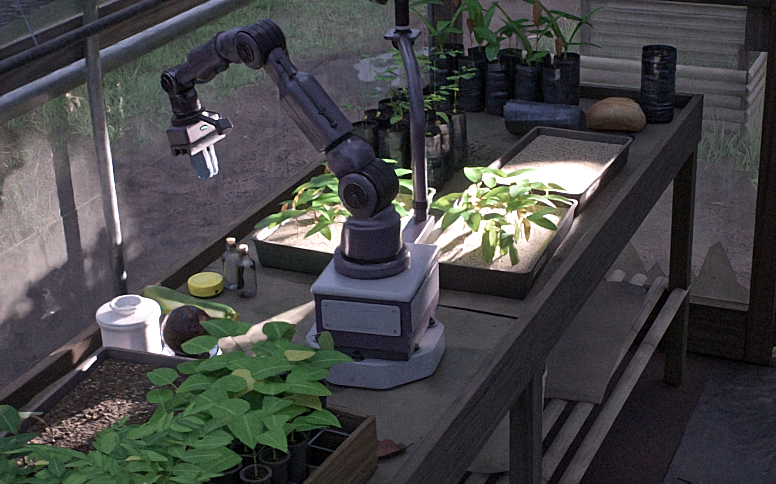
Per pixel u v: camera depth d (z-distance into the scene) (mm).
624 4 6576
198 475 1673
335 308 2307
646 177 3143
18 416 1887
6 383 4040
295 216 2755
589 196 3023
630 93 3666
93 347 2499
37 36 2439
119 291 2743
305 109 2286
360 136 3143
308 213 2935
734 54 6441
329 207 2787
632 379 3339
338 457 1987
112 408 2218
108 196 2662
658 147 3257
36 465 1663
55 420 2190
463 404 2215
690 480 3460
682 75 5552
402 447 2168
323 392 1918
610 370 3372
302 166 5596
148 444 1705
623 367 3996
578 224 2949
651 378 3932
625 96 3675
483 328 2536
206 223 5088
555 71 3499
